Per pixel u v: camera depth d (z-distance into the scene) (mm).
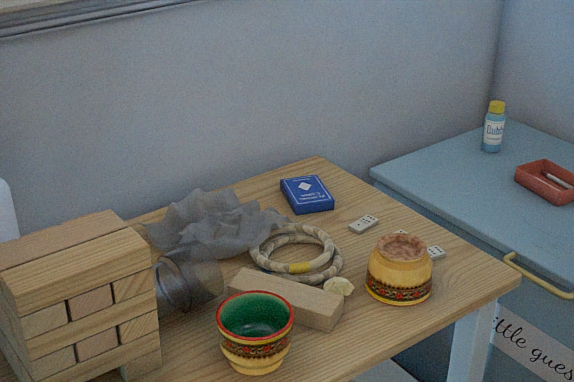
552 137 1530
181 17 1137
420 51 1495
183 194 1284
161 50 1140
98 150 1147
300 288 977
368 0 1353
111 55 1094
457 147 1492
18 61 1015
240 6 1193
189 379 874
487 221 1249
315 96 1374
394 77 1481
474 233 1238
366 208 1211
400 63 1474
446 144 1504
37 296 743
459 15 1520
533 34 1555
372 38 1399
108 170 1173
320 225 1166
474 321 1081
